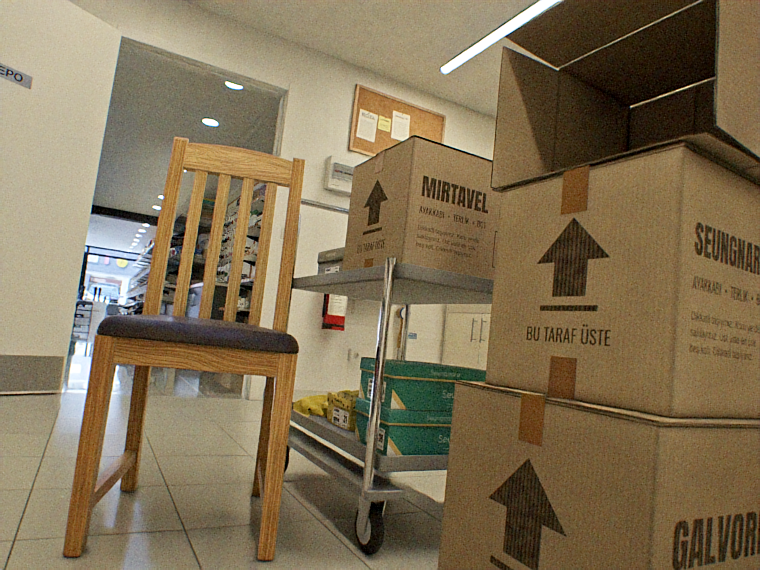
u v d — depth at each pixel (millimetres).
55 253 2683
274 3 3122
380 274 1227
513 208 902
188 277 1437
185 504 1327
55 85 2645
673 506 589
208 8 3239
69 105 2711
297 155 3514
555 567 681
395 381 1256
